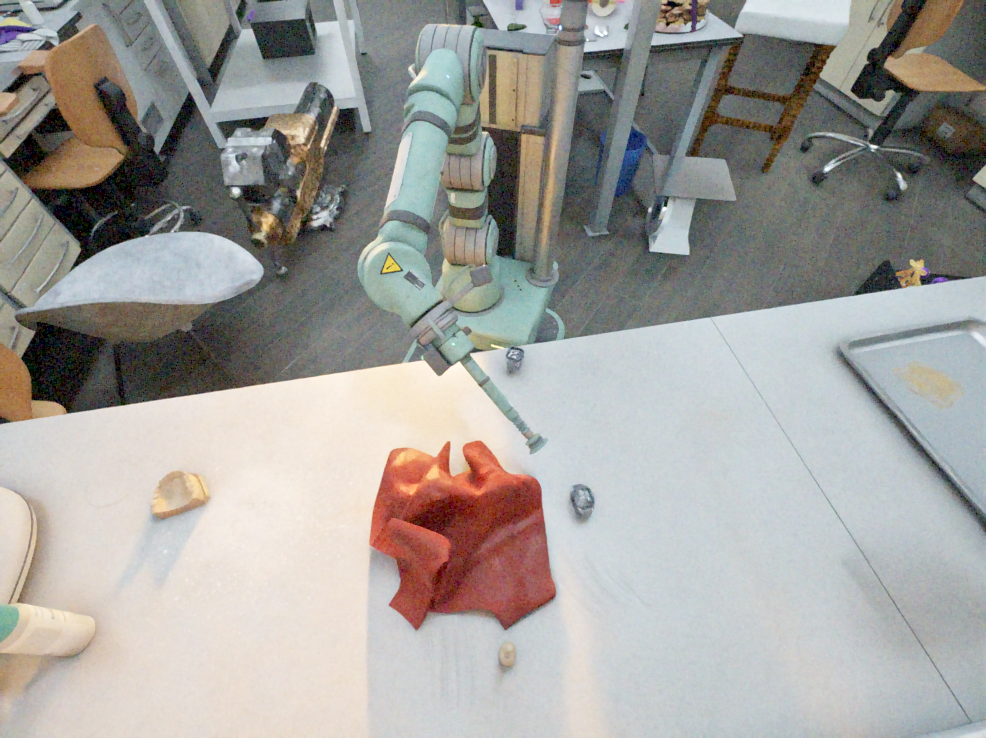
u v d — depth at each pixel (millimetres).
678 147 2087
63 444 718
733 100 3099
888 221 2279
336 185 2598
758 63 3448
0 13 1957
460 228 1007
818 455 675
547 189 1001
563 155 934
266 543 619
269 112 2734
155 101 2713
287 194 2058
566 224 2330
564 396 748
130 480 679
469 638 546
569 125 886
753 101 3083
